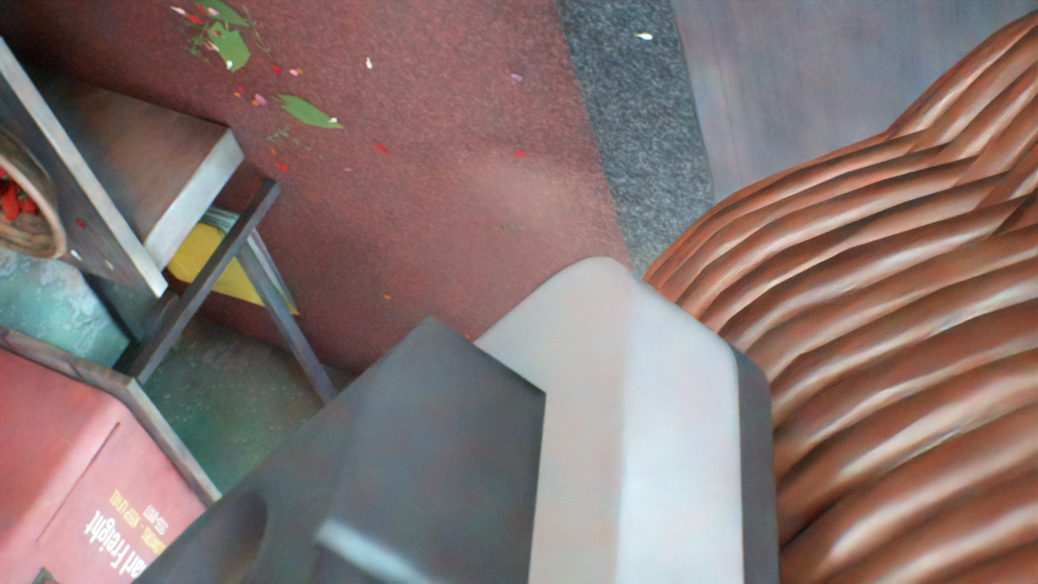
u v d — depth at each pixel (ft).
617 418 0.177
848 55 1.922
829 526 0.211
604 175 7.205
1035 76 0.332
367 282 9.318
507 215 7.913
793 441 0.242
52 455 8.318
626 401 0.178
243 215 8.749
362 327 9.873
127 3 8.059
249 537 0.186
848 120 2.018
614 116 6.788
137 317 10.945
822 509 0.228
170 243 8.436
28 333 10.123
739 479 0.184
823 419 0.241
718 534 0.175
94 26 8.425
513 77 6.920
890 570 0.194
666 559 0.166
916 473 0.209
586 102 6.806
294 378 10.649
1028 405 0.210
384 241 8.791
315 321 10.156
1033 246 0.273
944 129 0.350
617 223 7.477
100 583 8.707
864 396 0.240
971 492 0.207
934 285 0.273
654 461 0.175
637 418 0.177
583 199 7.453
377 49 7.282
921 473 0.209
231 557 0.187
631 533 0.165
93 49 8.640
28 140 7.544
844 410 0.240
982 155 0.320
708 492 0.178
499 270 8.413
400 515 0.165
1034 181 0.300
